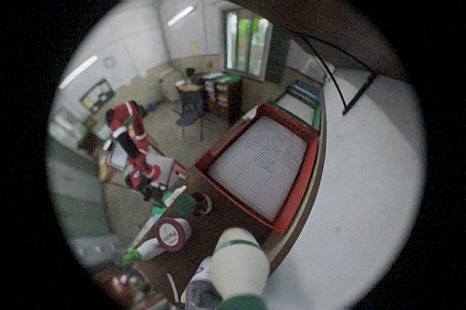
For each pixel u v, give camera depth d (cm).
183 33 99.1
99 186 93.1
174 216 19.2
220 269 5.6
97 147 169.5
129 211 101.7
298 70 80.5
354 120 10.6
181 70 213.6
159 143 181.0
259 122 33.9
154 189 38.1
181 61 180.5
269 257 11.6
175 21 70.3
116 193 111.3
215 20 64.3
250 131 31.5
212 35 91.3
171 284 8.2
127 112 32.6
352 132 10.7
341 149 12.9
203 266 10.5
